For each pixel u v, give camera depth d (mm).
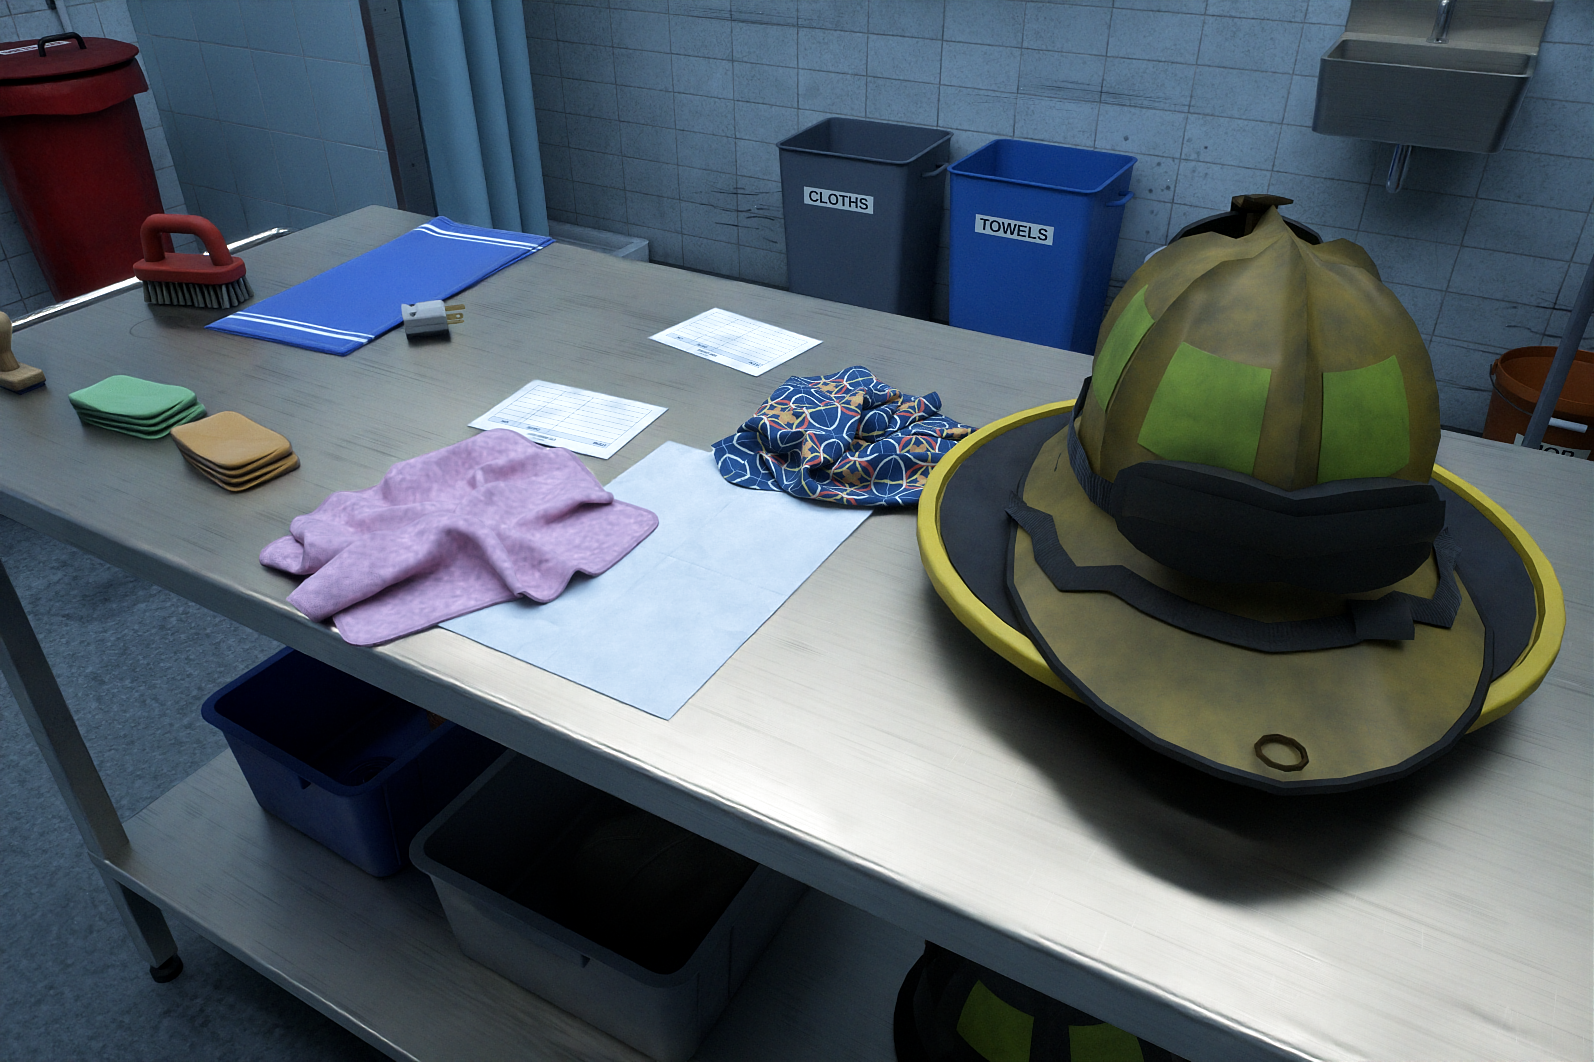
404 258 1421
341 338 1218
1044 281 2852
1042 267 2836
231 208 3300
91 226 2809
